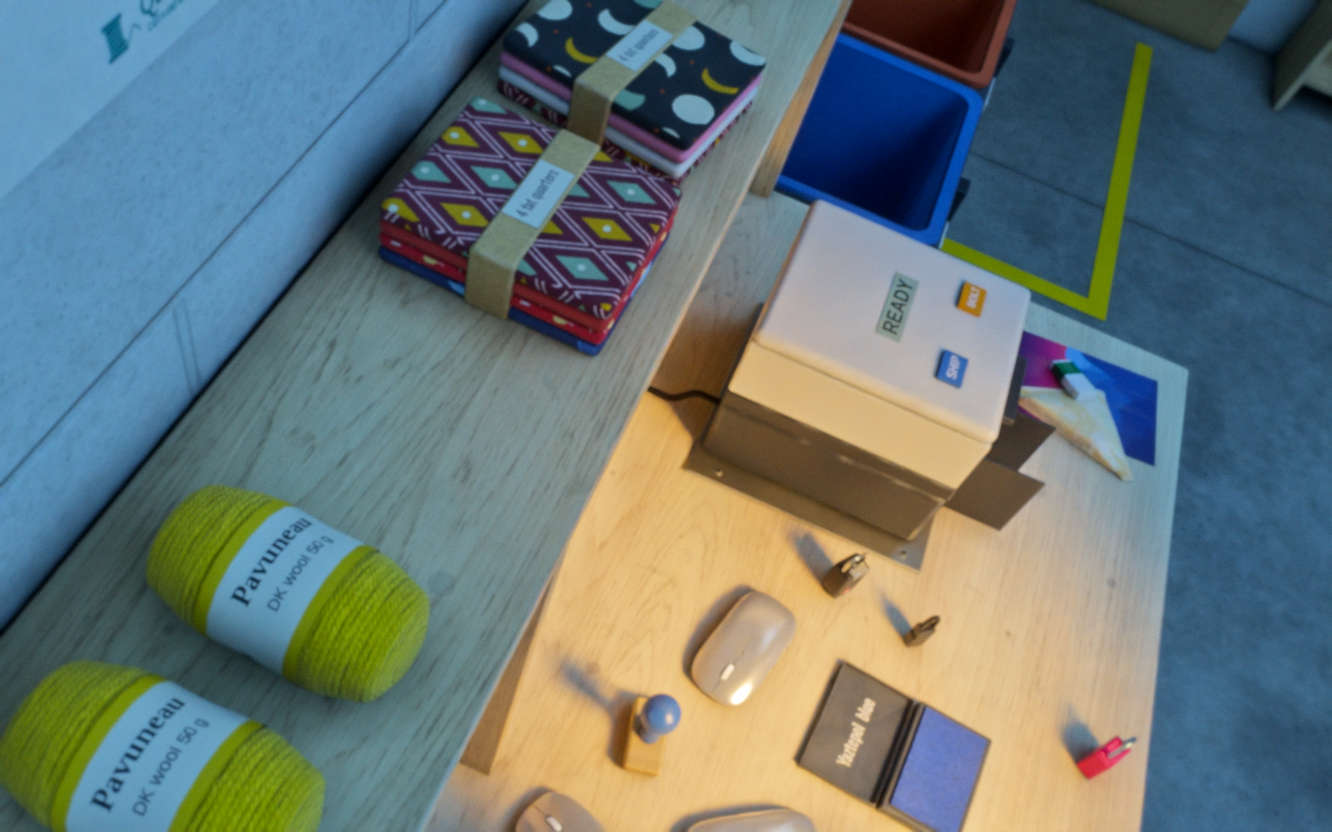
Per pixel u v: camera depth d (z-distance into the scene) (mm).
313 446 574
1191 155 3115
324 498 559
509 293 625
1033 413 1208
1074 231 2824
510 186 643
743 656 954
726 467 1082
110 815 409
